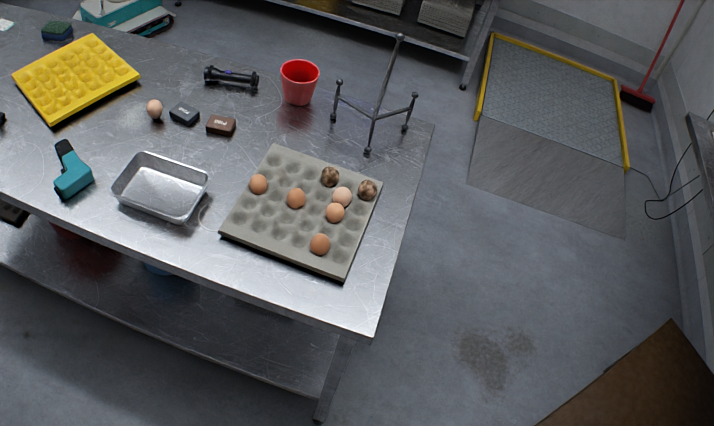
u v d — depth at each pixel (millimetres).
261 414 1717
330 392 1449
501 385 1939
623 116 3250
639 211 2700
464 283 2207
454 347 2010
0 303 1738
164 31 2936
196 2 3185
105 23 2621
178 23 3010
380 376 1885
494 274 2264
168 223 1137
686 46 3061
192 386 1729
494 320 2118
